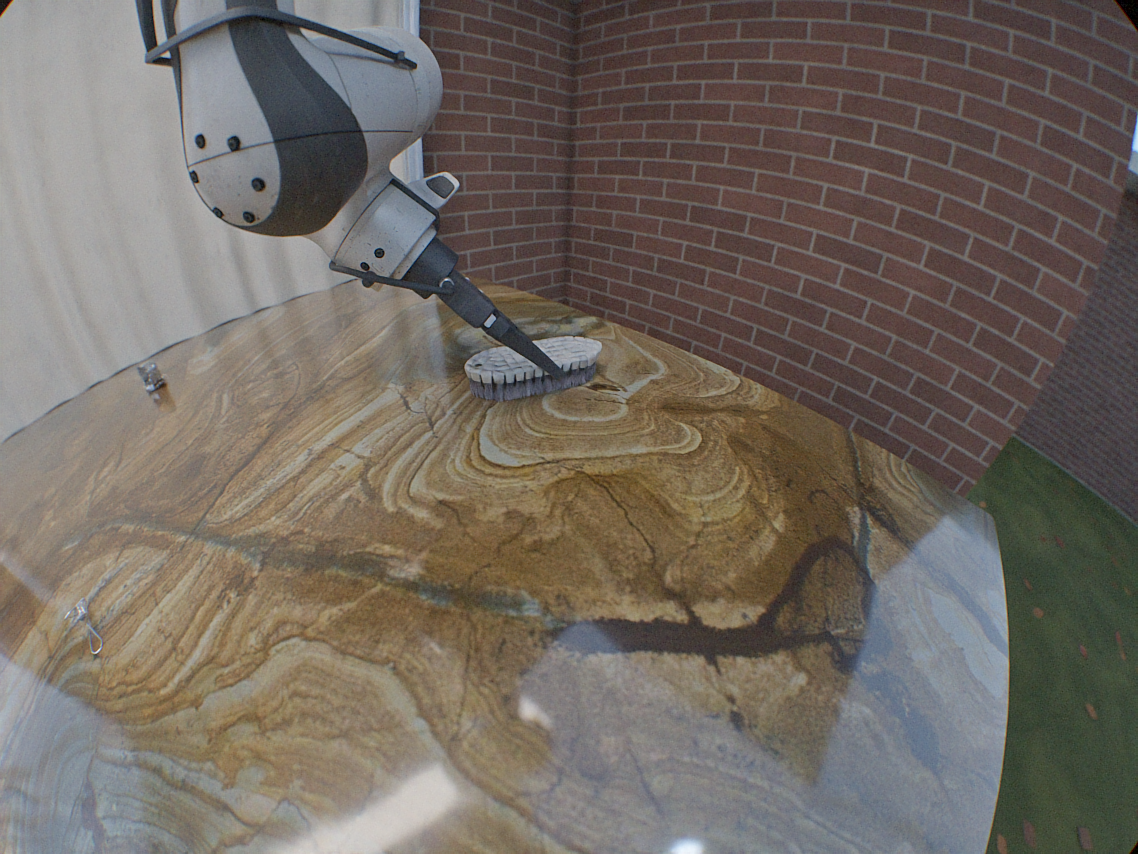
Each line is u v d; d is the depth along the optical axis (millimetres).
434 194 256
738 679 154
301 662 147
